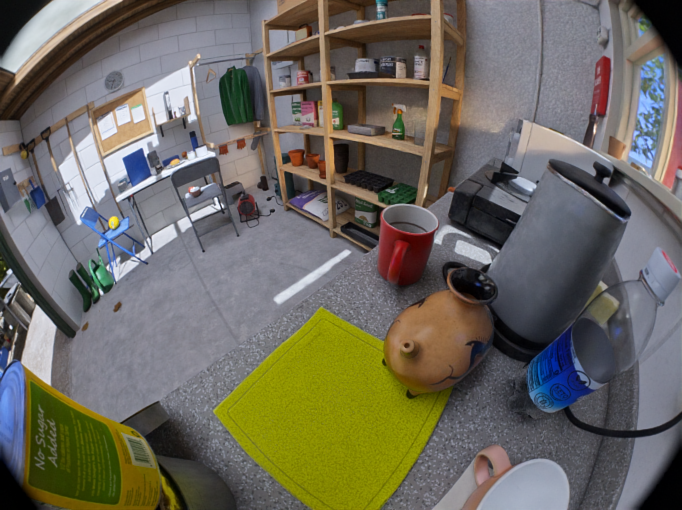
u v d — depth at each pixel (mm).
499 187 408
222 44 1579
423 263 294
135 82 1169
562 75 447
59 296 905
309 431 176
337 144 1696
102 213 1548
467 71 823
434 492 117
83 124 943
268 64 1349
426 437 163
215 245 1917
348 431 176
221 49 1612
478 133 1002
